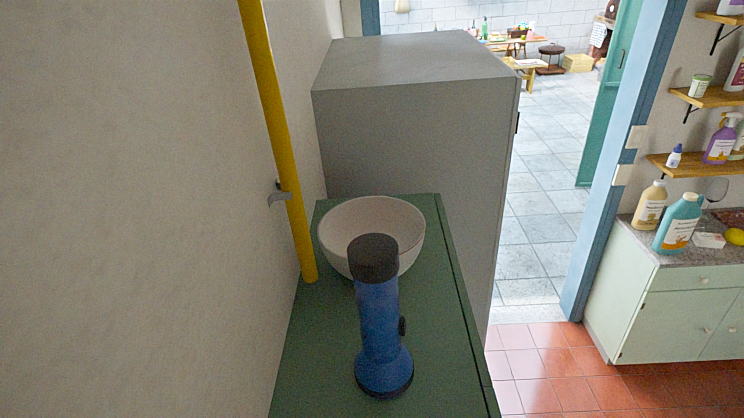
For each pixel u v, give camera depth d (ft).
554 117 17.779
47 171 0.510
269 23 1.608
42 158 0.504
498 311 8.755
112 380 0.603
